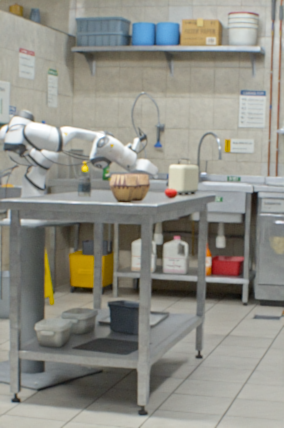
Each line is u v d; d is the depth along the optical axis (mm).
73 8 7532
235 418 3952
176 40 7210
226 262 7089
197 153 7398
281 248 6818
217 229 7550
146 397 3935
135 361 3923
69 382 4479
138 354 3916
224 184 6871
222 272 7119
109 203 3813
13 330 4016
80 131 4158
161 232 7279
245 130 7392
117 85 7550
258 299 7304
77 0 7516
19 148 4098
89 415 3922
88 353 4024
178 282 7677
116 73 7537
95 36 7238
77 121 7661
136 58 7486
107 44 7230
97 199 4103
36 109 6863
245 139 7394
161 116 7512
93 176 7680
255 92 7324
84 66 7583
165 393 4335
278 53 7249
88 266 7223
